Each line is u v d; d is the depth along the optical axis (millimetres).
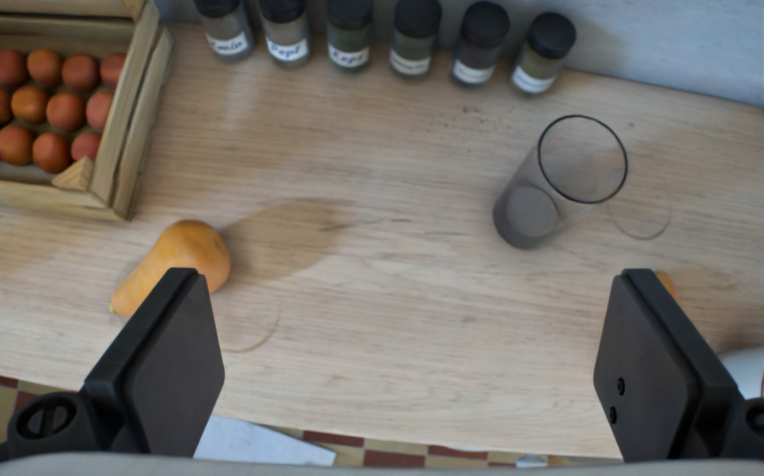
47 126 526
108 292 492
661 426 85
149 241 506
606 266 520
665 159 552
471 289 508
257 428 1262
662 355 86
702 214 538
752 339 507
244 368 481
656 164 550
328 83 555
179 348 100
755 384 402
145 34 479
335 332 493
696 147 558
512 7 494
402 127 546
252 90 550
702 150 557
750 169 555
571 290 512
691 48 506
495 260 516
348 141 540
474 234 522
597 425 481
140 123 501
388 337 494
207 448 1244
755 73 524
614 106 565
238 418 471
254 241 511
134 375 82
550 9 489
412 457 1274
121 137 466
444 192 531
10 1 484
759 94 558
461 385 486
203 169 526
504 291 509
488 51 500
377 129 545
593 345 500
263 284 501
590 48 536
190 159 528
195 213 515
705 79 551
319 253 511
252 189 523
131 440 83
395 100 554
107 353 85
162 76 534
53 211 490
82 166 415
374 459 1269
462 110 554
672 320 90
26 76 524
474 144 545
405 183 531
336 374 484
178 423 98
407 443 1282
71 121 501
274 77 555
